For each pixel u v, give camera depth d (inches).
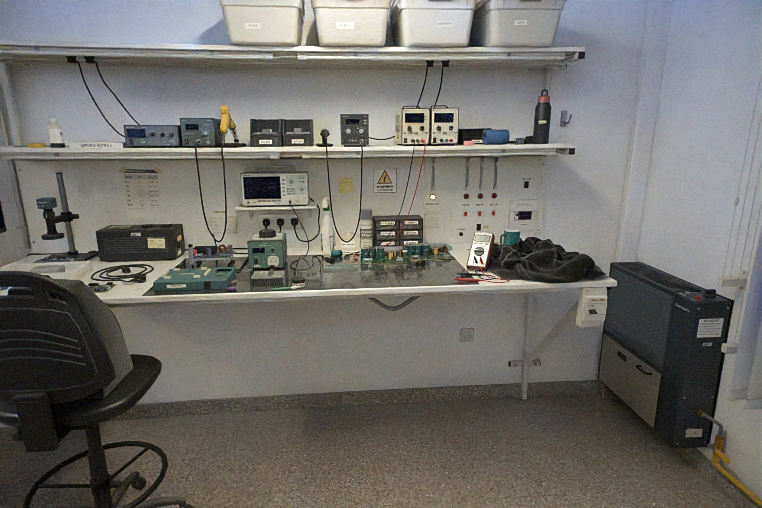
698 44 88.95
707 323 82.77
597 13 96.18
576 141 102.01
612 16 96.56
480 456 94.75
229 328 105.58
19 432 59.97
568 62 88.62
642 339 95.78
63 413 62.19
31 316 56.21
